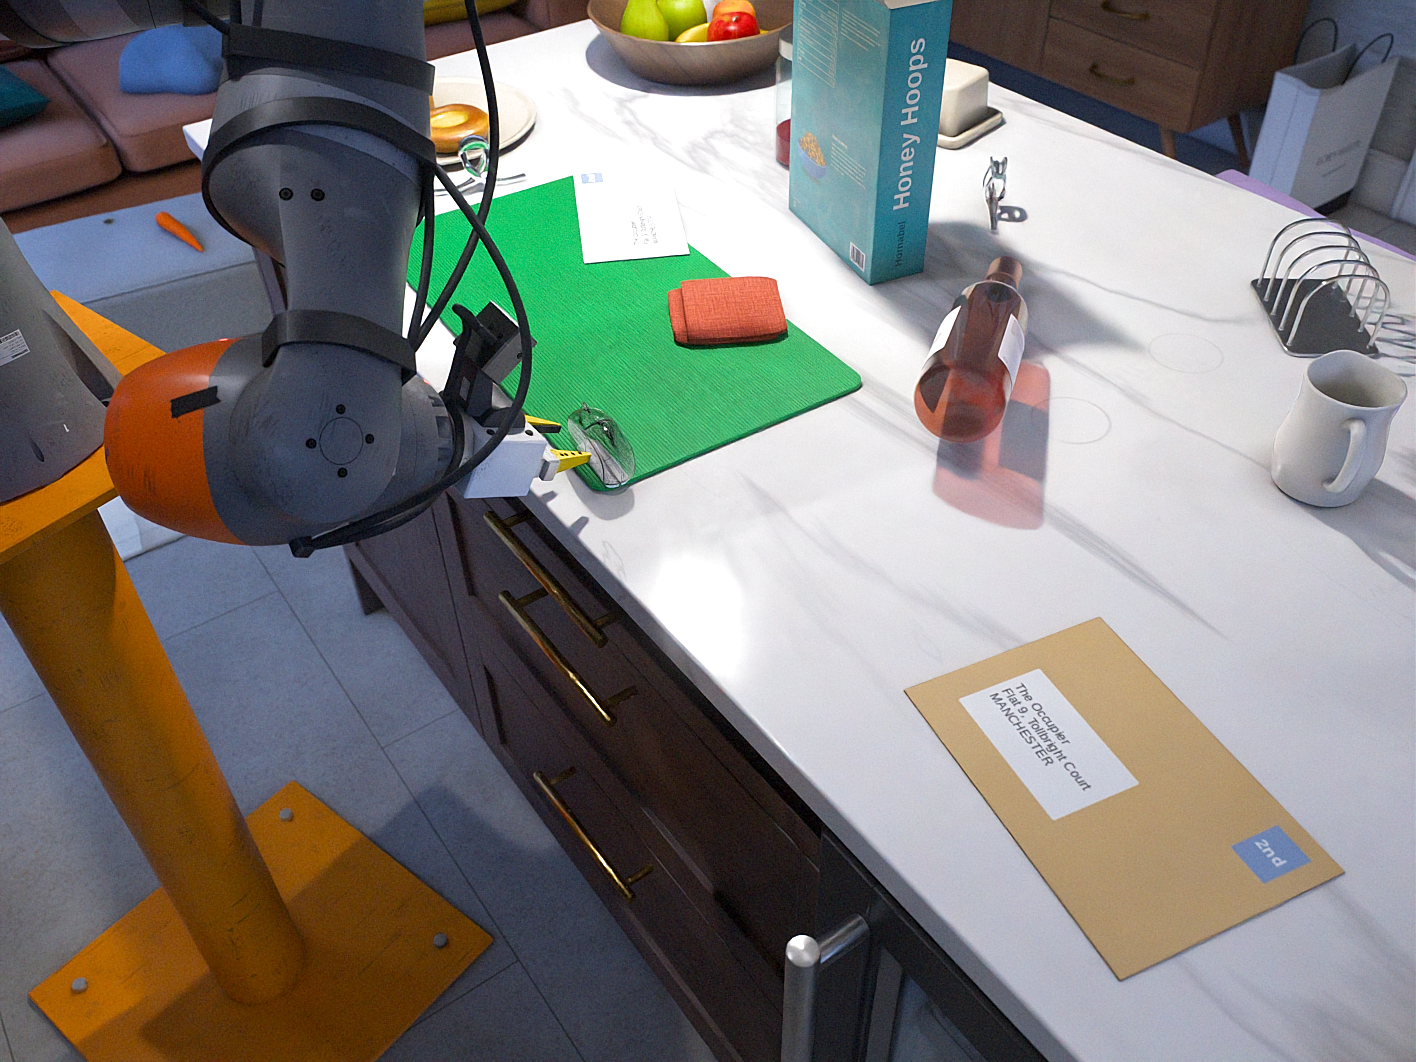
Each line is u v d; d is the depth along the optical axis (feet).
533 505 3.278
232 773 6.252
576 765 4.529
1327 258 4.049
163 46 9.250
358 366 2.355
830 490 3.212
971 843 2.396
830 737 2.600
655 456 3.315
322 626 7.023
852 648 2.790
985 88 4.781
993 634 2.813
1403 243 10.020
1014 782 2.496
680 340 3.712
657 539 3.084
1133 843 2.382
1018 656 2.753
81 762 6.327
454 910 5.589
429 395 2.710
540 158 4.759
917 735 2.599
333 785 6.181
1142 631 2.809
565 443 3.367
